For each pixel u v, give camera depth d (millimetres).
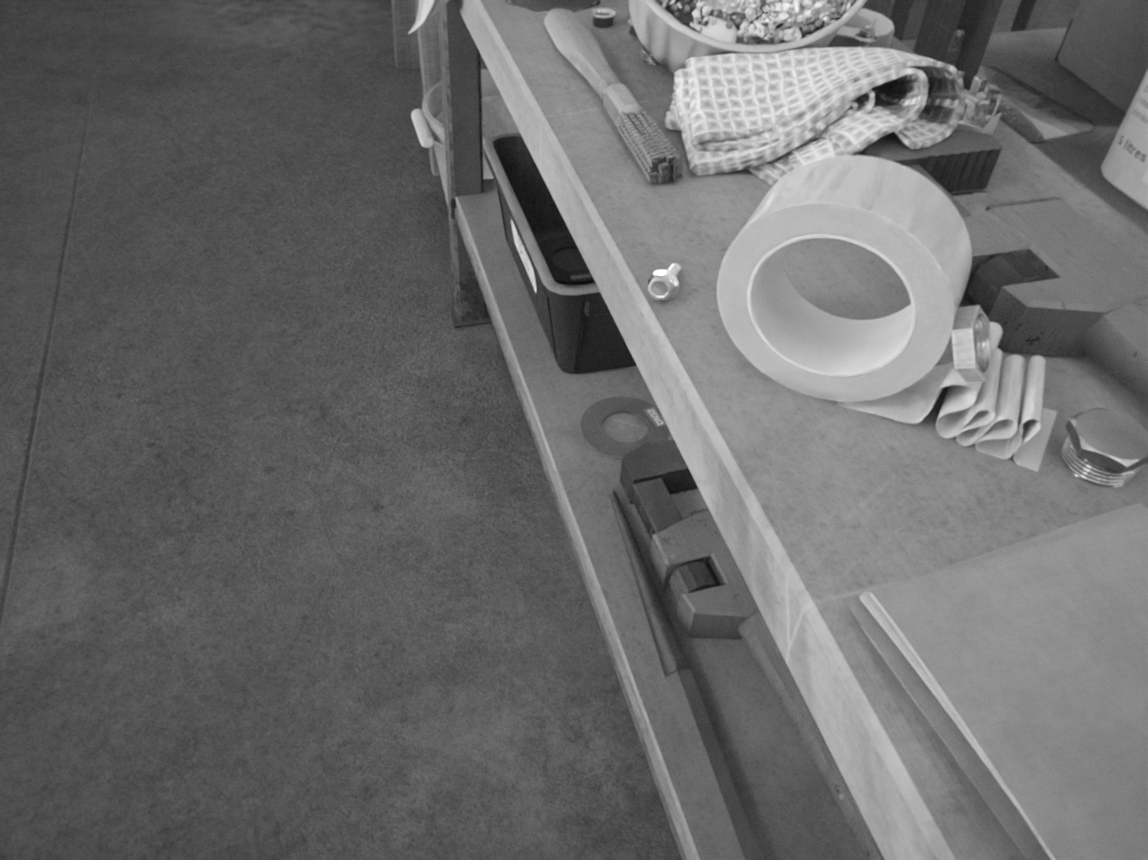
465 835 804
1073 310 386
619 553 774
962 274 342
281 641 934
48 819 803
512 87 603
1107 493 348
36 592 966
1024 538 331
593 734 874
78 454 1105
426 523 1047
